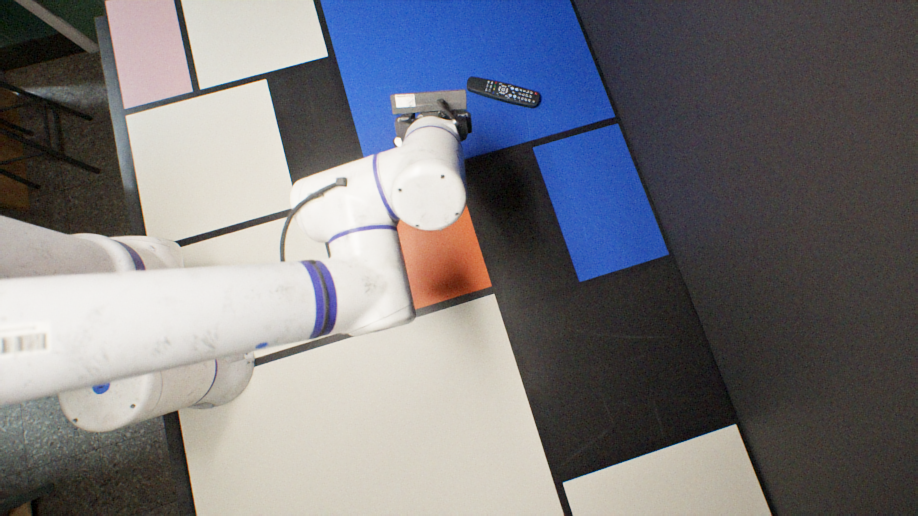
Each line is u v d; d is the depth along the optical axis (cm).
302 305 41.3
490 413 89.7
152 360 32.9
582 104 102.5
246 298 37.5
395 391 90.2
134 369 32.4
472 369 91.2
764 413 81.0
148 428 159.7
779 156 60.5
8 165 169.8
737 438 89.5
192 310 34.2
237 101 101.4
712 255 82.4
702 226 82.8
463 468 87.7
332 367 90.9
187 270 36.7
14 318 27.0
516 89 100.5
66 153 178.2
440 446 88.4
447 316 93.1
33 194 174.9
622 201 98.3
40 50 179.5
